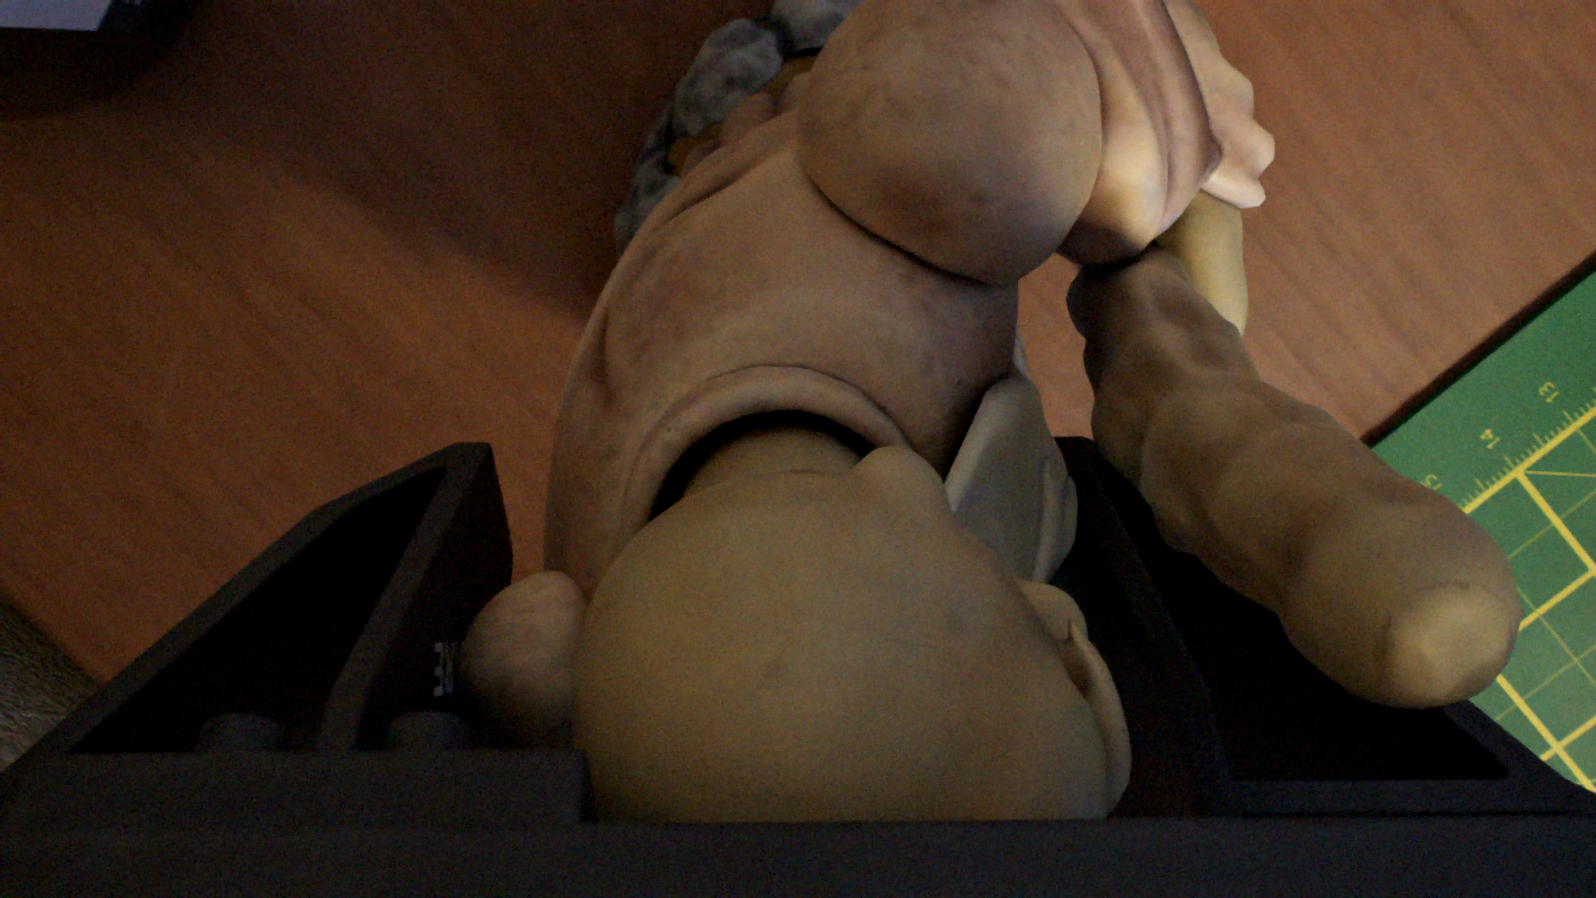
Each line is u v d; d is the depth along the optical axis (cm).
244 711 10.6
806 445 9.0
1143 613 9.1
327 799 5.7
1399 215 25.0
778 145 10.4
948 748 6.1
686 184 13.3
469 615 11.0
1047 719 6.4
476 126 24.8
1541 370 25.5
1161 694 8.5
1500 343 25.5
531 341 25.8
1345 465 6.2
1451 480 26.0
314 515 10.7
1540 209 25.0
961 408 9.7
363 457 26.4
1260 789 9.0
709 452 9.2
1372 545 5.5
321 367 25.9
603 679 6.6
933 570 6.6
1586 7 24.1
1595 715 27.2
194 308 25.7
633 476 9.1
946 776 6.1
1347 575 5.5
